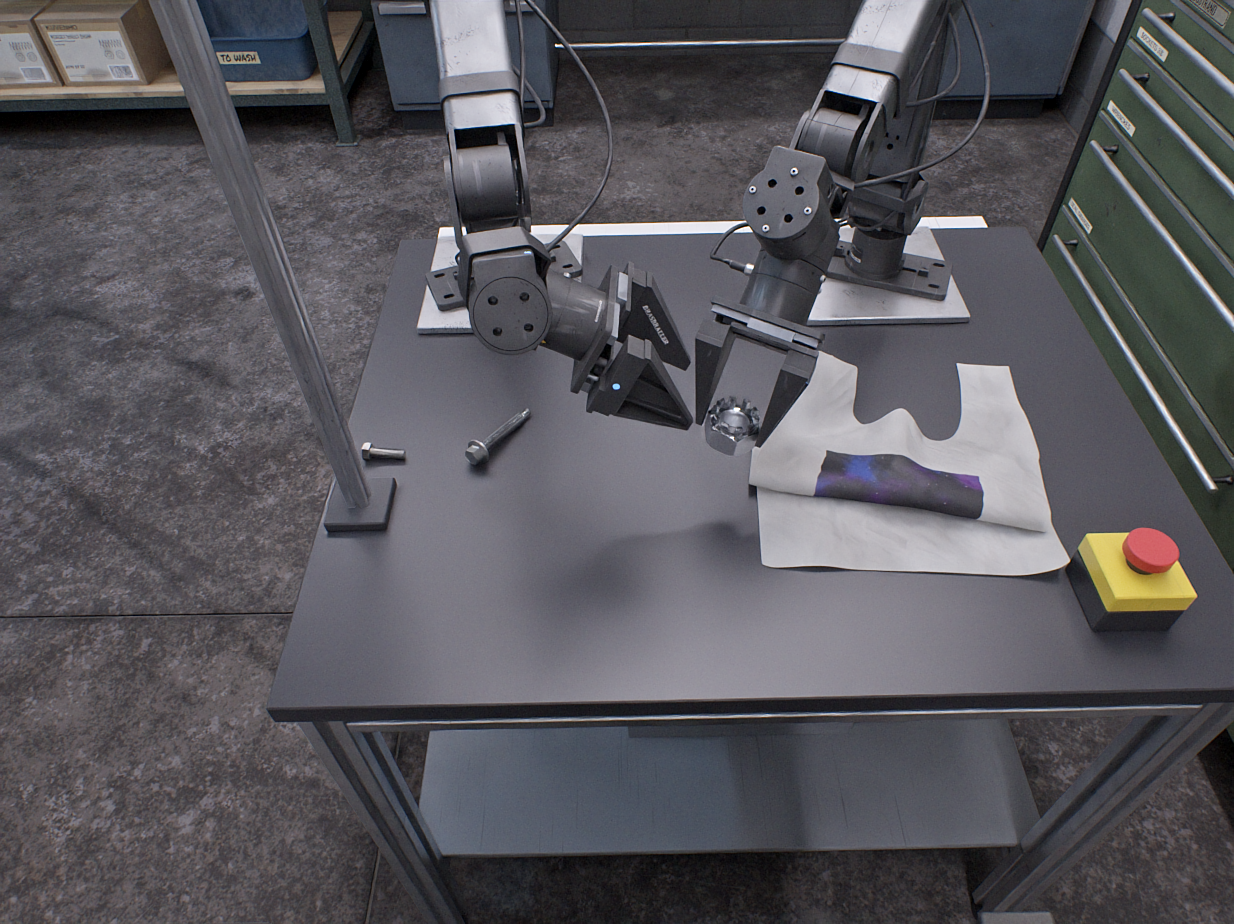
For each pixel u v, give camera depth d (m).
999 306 1.064
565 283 0.703
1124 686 0.715
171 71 2.908
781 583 0.790
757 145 2.899
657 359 0.694
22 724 1.517
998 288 1.089
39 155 2.934
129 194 2.748
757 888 1.316
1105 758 0.916
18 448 1.982
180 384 2.124
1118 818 0.953
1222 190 1.309
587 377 0.707
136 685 1.566
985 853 1.345
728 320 0.795
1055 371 0.981
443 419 0.943
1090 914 1.283
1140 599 0.713
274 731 1.502
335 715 0.723
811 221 0.659
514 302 0.617
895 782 1.191
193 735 1.499
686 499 0.860
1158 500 0.850
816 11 3.289
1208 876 1.317
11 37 2.717
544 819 1.164
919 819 1.156
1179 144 1.408
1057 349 1.007
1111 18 2.701
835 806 1.170
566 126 3.014
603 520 0.844
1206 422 1.353
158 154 2.924
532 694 0.718
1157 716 0.828
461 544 0.826
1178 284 1.418
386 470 0.893
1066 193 1.774
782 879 1.324
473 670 0.734
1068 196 1.765
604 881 1.326
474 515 0.850
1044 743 1.465
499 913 1.298
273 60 2.780
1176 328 1.425
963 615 0.764
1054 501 0.851
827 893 1.310
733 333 0.782
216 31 3.034
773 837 1.143
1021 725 1.488
